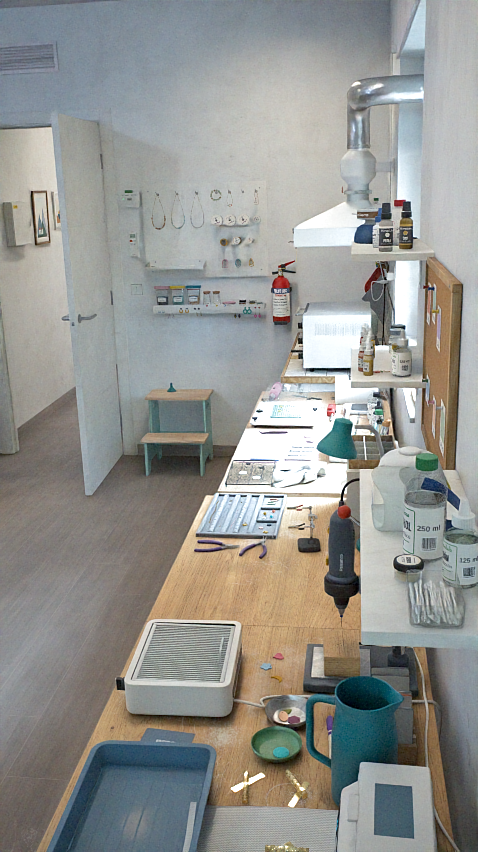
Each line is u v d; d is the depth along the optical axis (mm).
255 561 2180
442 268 1633
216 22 4729
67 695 2931
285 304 5022
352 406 3568
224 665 1587
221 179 4972
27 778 2524
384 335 4859
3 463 5469
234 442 5434
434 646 936
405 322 3811
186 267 5004
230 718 1542
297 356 4435
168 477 5097
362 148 3914
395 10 3939
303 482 2732
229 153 4923
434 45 1937
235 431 5411
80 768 1423
